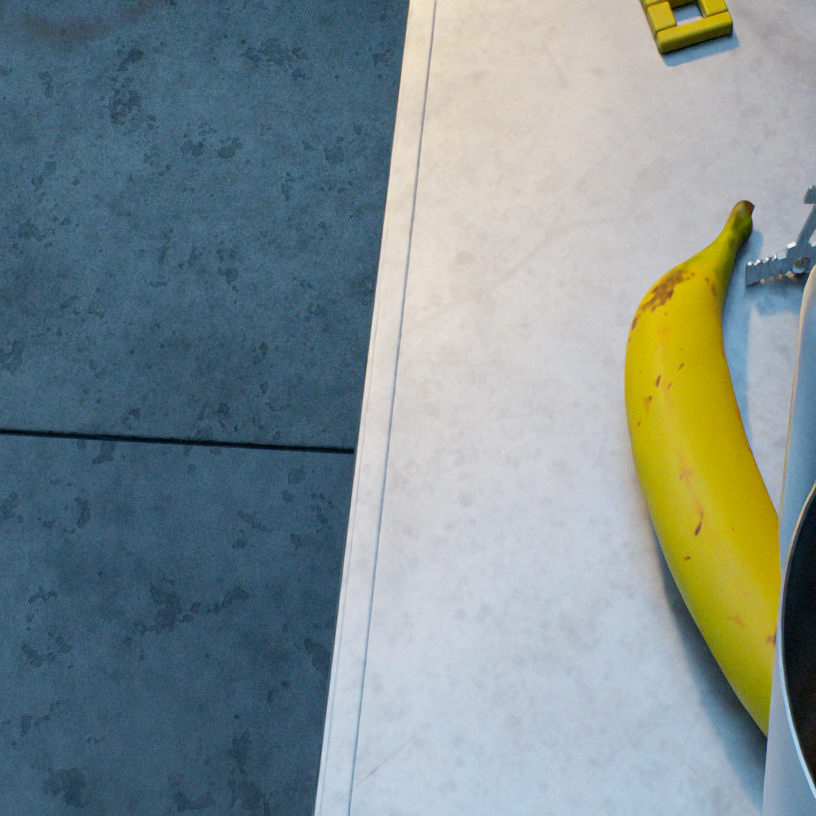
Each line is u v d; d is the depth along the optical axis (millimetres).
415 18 628
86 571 1613
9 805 1506
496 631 509
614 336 556
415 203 588
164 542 1621
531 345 557
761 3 620
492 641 507
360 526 529
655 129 596
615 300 563
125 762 1518
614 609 509
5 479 1668
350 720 498
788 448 408
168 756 1517
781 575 433
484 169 593
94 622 1586
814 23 614
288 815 1483
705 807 478
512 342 558
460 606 514
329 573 1592
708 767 484
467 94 610
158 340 1733
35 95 1905
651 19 615
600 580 514
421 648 508
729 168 585
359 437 545
